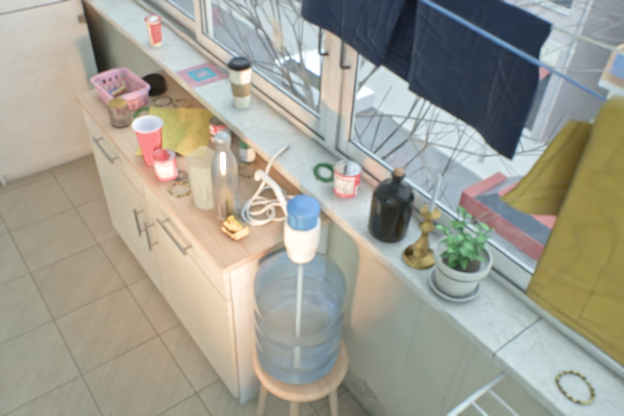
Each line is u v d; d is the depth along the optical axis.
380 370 1.929
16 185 3.110
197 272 1.865
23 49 2.734
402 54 1.108
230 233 1.695
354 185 1.602
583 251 0.736
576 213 0.725
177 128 2.132
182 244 1.883
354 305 1.902
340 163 1.618
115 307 2.499
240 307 1.784
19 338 2.366
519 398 1.391
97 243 2.792
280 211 1.802
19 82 2.810
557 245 0.768
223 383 2.232
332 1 1.167
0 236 2.812
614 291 0.723
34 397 2.167
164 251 2.126
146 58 2.635
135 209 2.120
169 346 2.355
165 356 2.318
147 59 2.629
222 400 2.177
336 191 1.630
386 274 1.666
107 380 2.229
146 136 1.868
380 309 1.772
